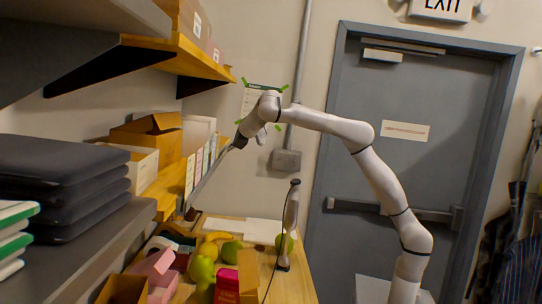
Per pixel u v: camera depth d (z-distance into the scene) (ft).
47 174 1.091
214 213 6.275
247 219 5.937
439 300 6.997
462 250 6.535
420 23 5.746
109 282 2.625
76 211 1.158
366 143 3.405
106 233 1.272
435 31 5.771
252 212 6.281
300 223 6.329
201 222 5.633
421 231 3.492
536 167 6.205
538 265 5.152
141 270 3.150
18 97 1.657
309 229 6.303
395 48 6.148
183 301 3.445
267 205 6.261
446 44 5.766
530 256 5.269
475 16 5.737
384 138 6.428
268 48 5.786
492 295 5.585
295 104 3.393
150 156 2.314
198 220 5.636
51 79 1.645
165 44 1.785
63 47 1.620
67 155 1.314
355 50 6.145
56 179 1.090
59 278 0.951
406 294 3.600
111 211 1.440
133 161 2.237
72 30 1.607
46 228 1.126
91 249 1.137
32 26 1.602
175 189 2.384
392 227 6.735
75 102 2.524
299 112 3.354
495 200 6.303
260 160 6.116
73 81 2.120
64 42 1.616
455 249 6.701
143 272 3.069
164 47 1.914
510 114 6.031
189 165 2.290
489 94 6.268
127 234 1.366
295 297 3.797
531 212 6.353
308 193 6.232
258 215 6.292
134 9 1.150
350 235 6.752
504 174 6.220
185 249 4.031
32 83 1.647
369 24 5.695
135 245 4.355
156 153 2.485
